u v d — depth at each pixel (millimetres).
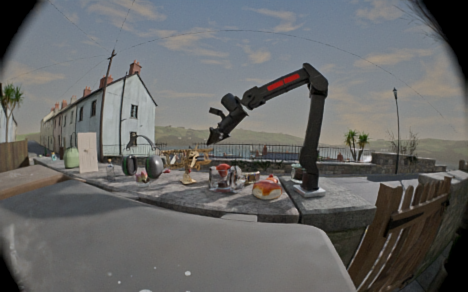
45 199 93
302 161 434
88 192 160
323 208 330
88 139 611
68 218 84
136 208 143
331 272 58
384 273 299
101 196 156
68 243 55
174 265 73
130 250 77
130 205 148
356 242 320
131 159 648
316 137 411
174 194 445
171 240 98
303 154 430
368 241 332
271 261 79
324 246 84
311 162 413
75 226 78
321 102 390
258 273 69
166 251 85
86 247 62
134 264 65
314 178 423
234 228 121
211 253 88
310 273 62
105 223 100
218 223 131
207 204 384
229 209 364
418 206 234
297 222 331
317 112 401
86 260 50
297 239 99
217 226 124
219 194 464
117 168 806
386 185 305
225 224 130
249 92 478
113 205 139
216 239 105
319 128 404
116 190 438
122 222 110
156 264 71
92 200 138
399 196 282
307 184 436
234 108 515
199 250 91
